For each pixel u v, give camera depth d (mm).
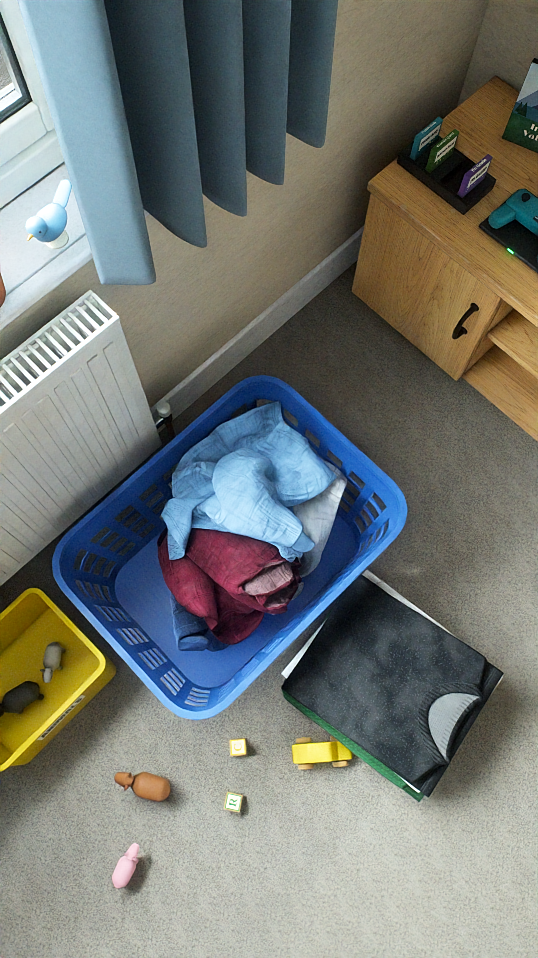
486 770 1625
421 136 1493
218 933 1530
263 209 1499
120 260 1036
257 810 1602
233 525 1461
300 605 1738
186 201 1022
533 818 1595
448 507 1814
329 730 1560
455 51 1622
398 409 1897
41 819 1599
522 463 1849
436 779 1495
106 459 1531
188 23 861
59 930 1533
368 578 1648
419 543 1786
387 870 1565
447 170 1532
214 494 1561
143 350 1550
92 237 992
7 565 1545
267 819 1597
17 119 1087
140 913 1542
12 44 1007
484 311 1573
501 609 1736
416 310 1766
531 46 1569
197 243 1103
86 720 1662
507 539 1788
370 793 1612
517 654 1703
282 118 1021
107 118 801
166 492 1691
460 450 1861
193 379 1802
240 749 1609
